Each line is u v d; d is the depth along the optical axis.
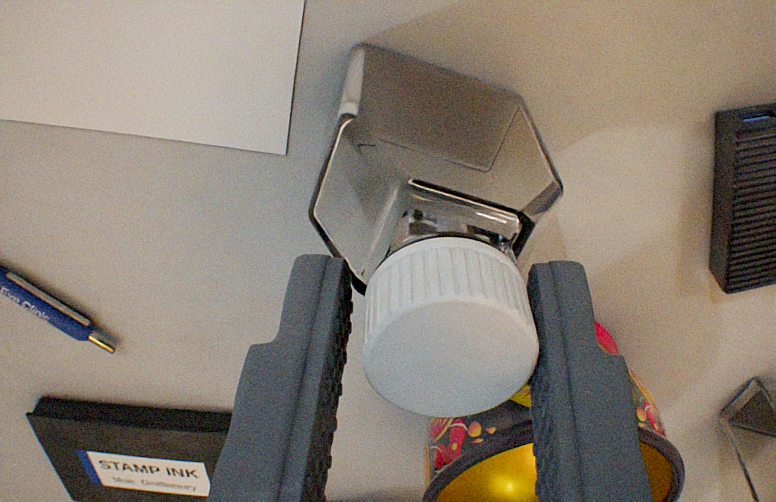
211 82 0.203
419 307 0.105
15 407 0.304
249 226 0.237
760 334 0.266
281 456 0.095
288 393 0.104
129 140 0.217
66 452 0.299
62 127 0.213
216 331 0.267
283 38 0.195
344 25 0.194
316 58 0.200
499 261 0.116
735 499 0.347
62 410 0.289
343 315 0.130
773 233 0.214
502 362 0.112
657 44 0.194
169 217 0.235
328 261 0.131
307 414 0.102
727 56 0.194
